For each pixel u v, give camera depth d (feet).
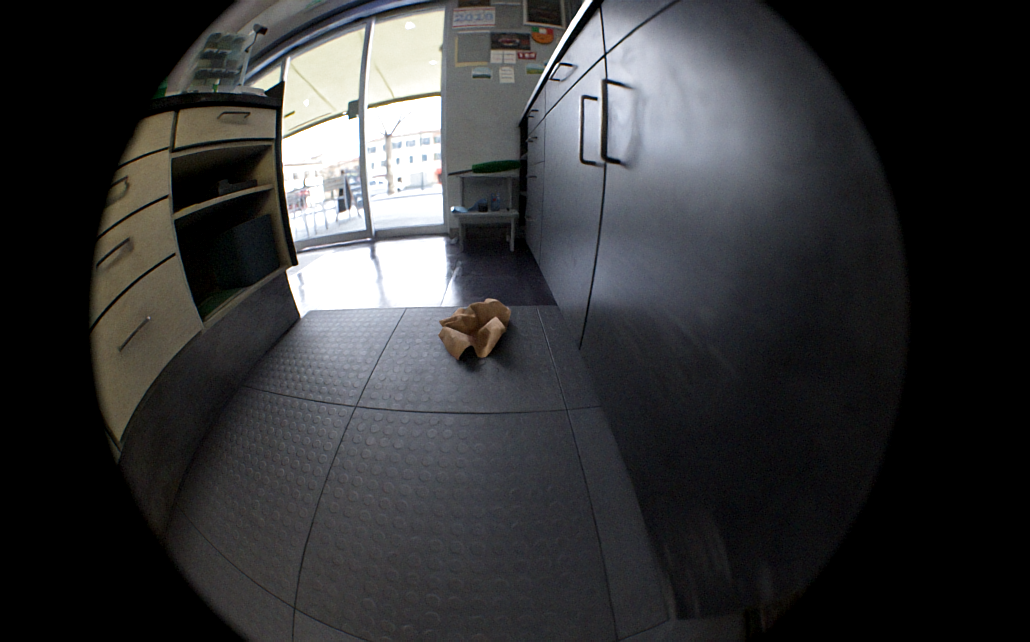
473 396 1.906
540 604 0.654
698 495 0.524
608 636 0.415
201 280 1.816
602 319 1.467
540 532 1.020
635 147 0.893
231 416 1.325
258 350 2.067
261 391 1.679
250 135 1.287
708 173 0.519
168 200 0.526
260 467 1.054
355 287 3.751
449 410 1.778
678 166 0.651
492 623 0.563
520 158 5.282
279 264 2.467
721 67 0.266
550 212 2.700
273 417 1.471
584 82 1.230
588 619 0.537
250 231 1.830
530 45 3.734
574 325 2.023
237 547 0.443
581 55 1.130
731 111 0.330
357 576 0.679
